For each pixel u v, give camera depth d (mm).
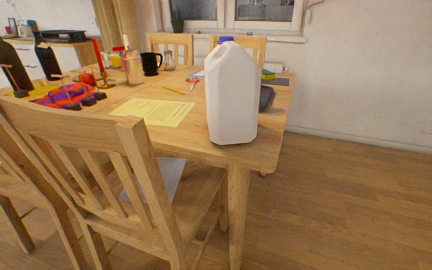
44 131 432
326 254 1059
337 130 1962
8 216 965
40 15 2528
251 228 1190
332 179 1525
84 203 641
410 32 1464
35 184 710
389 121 1774
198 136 651
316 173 1582
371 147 1871
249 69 498
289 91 995
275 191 1431
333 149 1848
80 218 725
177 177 902
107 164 988
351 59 1657
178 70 1340
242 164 554
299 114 2016
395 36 1500
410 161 1698
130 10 1868
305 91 1896
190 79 1152
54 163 543
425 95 1605
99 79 1171
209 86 524
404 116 1719
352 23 1548
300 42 1724
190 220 718
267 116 768
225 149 591
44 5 2436
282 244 1107
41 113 402
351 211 1283
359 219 1234
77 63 2076
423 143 1766
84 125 385
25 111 425
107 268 865
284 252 1070
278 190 1438
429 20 1405
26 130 470
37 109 403
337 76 1749
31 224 1218
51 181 613
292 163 1687
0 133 602
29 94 955
